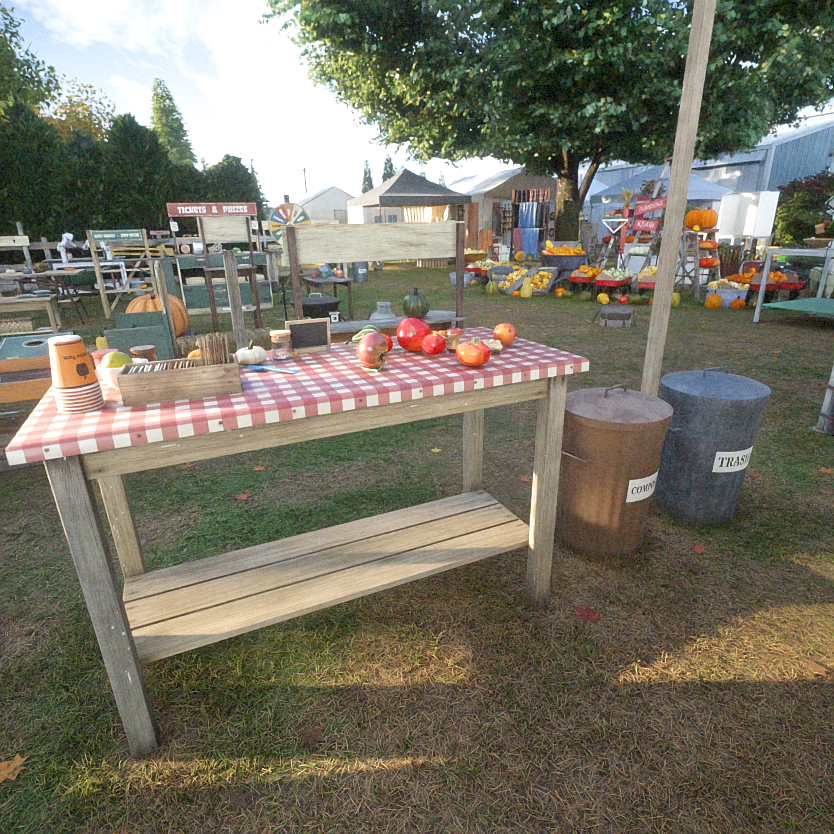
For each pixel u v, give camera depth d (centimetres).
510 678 154.1
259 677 156.5
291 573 164.3
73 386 112.9
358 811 120.1
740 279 797.0
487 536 181.2
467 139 1370.7
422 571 163.7
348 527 188.6
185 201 1334.0
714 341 567.9
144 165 1250.3
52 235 1206.3
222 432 118.3
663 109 1074.7
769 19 831.6
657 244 1054.9
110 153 1233.9
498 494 259.8
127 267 1298.6
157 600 153.6
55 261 1083.6
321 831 116.6
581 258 975.1
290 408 118.2
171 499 260.2
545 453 160.9
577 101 955.7
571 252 960.7
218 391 124.3
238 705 147.5
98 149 1246.8
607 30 825.7
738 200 1311.1
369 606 185.2
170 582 161.3
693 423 214.5
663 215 891.2
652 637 167.9
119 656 123.3
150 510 252.2
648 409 189.4
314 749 134.9
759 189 1848.1
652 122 1099.1
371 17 1013.7
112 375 127.5
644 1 755.0
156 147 1275.6
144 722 131.6
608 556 206.1
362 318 759.7
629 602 183.3
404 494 261.6
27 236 1127.2
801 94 1146.1
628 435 185.0
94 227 1213.4
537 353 157.9
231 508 252.1
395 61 1178.9
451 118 1361.1
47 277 1281.0
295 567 167.1
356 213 1681.4
